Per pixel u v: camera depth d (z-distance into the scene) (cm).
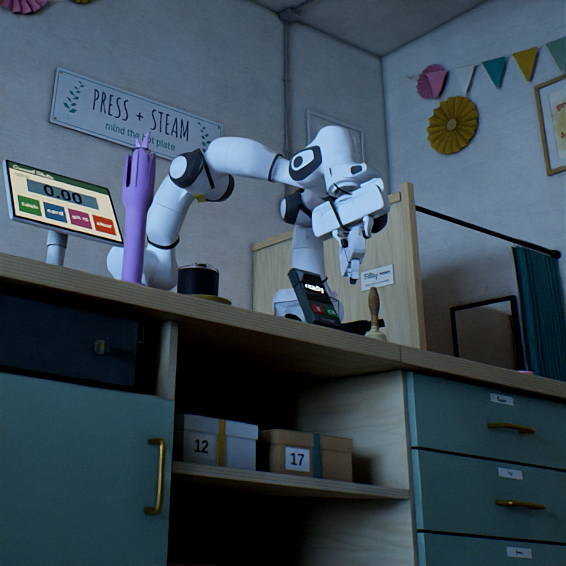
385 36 568.4
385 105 576.7
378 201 191.6
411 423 162.5
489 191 480.9
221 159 232.6
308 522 176.9
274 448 152.3
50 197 173.2
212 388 202.4
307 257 279.7
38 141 422.0
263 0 540.7
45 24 449.5
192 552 185.0
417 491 156.9
